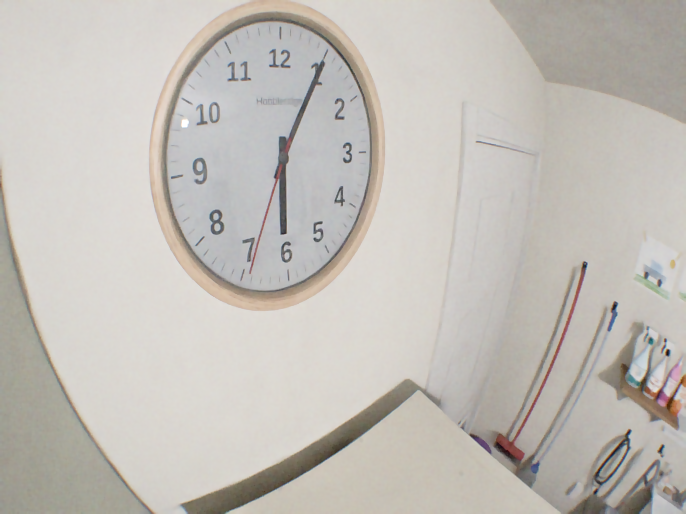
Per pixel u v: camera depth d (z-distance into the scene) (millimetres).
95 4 113
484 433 1642
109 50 145
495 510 303
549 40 529
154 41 174
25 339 114
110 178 186
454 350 849
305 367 420
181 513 331
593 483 757
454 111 481
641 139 521
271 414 403
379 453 448
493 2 473
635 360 575
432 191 499
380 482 395
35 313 139
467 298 796
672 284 431
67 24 97
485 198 690
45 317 150
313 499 367
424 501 352
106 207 190
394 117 389
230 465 378
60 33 95
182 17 183
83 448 173
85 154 160
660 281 504
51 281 154
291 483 391
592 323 900
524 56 681
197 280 235
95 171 173
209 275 247
